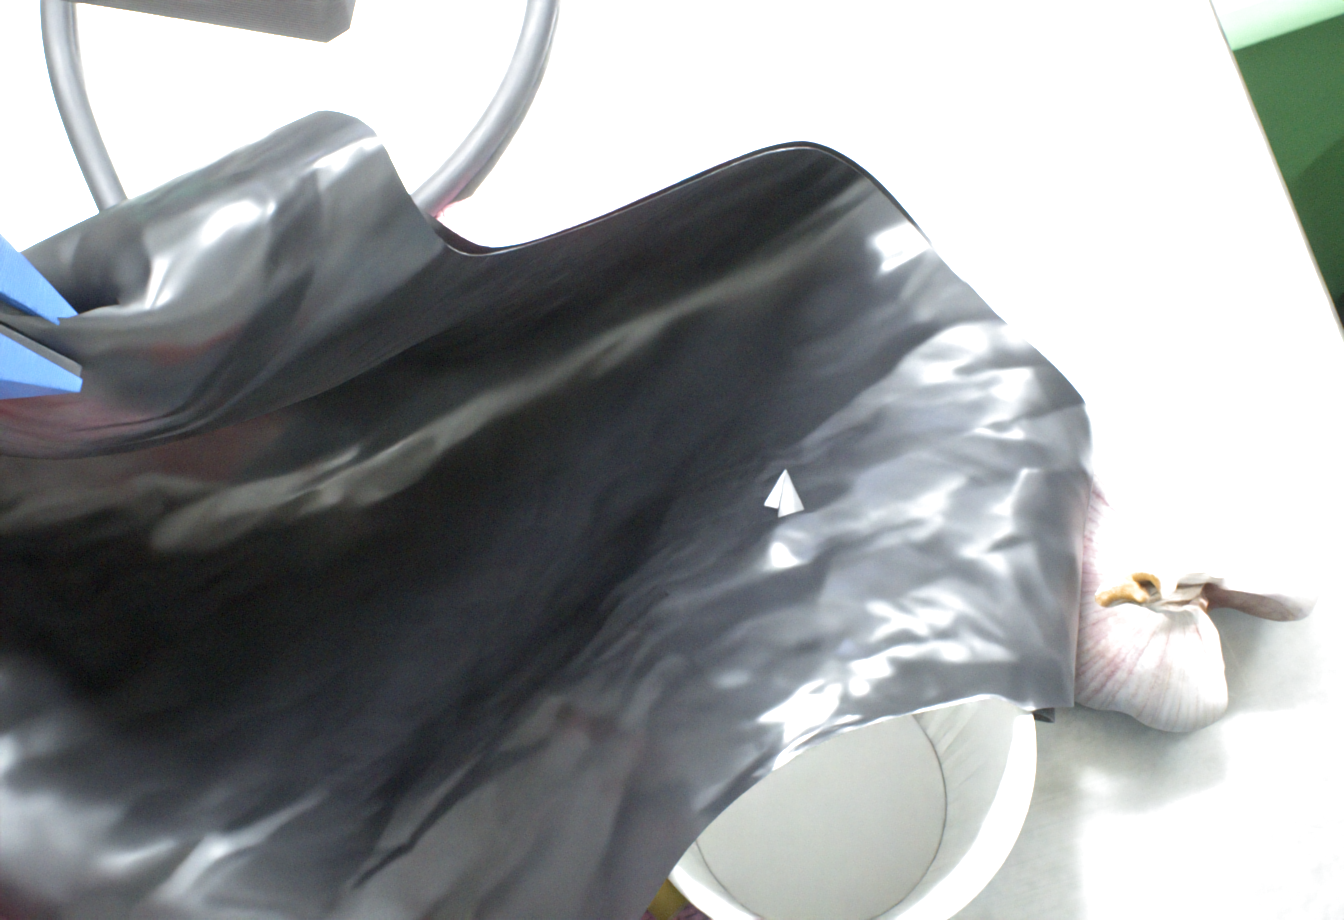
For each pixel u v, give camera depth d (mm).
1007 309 572
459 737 502
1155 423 564
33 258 362
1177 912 536
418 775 505
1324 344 568
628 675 472
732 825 534
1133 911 537
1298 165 1216
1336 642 550
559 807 475
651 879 459
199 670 538
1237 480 526
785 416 513
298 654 538
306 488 551
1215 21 590
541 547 526
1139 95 585
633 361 537
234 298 356
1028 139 583
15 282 332
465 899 484
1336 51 1100
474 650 518
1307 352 568
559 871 472
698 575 478
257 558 551
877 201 520
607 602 492
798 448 501
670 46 592
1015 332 509
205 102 592
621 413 536
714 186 493
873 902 529
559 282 510
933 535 478
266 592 547
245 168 366
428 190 575
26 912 516
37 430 382
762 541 476
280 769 521
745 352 529
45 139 591
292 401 441
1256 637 551
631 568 496
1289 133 1172
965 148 583
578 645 489
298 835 510
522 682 497
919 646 464
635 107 588
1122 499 521
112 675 537
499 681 504
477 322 515
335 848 506
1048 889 538
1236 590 525
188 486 554
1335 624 551
